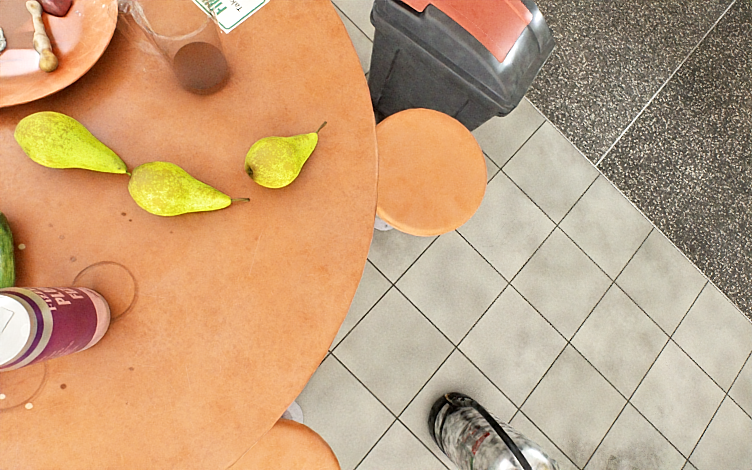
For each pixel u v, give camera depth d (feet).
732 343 4.492
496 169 4.347
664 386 4.256
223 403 1.273
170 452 1.224
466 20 2.626
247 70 1.474
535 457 2.569
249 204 1.393
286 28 1.530
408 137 2.628
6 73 1.309
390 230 4.023
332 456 2.228
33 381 1.194
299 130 1.470
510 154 4.409
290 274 1.377
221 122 1.424
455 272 4.067
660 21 5.117
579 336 4.184
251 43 1.495
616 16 5.004
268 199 1.407
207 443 1.246
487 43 2.651
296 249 1.395
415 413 3.762
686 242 4.614
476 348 3.970
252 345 1.317
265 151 1.238
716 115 5.014
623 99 4.805
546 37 2.919
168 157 1.372
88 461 1.184
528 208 4.334
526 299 4.151
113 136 1.352
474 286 4.077
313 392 3.637
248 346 1.314
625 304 4.341
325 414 3.623
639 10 5.087
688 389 4.300
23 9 1.353
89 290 1.204
